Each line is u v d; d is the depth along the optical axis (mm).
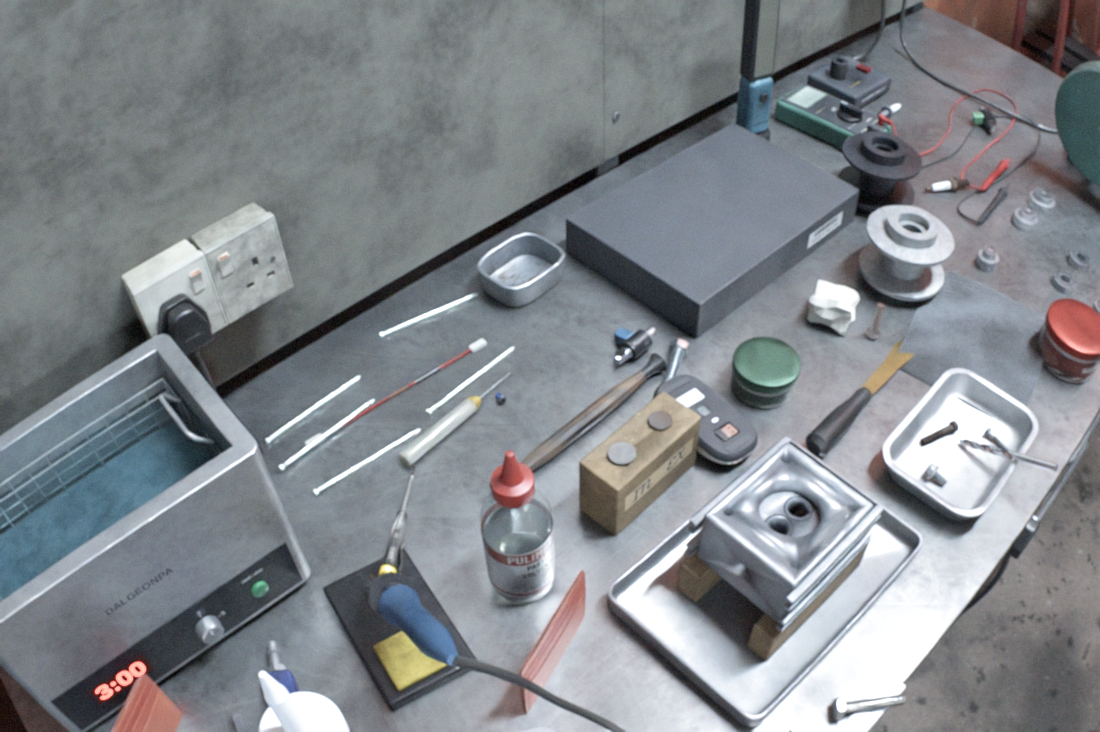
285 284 868
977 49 1459
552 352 981
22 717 699
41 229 690
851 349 967
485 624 770
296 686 721
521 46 955
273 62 765
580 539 824
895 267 1003
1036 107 1326
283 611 783
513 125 1015
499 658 748
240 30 723
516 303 1020
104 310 780
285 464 884
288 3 739
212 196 800
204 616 717
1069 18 1796
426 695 727
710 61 1193
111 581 624
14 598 574
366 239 961
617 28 1038
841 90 1282
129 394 741
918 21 1525
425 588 780
